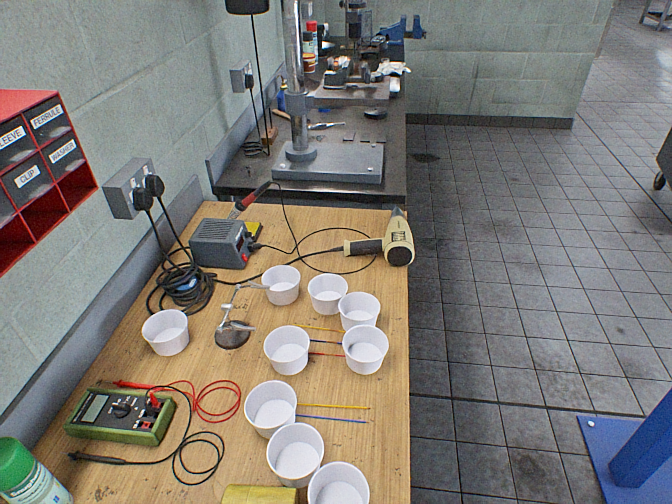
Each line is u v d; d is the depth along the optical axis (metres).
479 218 2.931
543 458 1.644
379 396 0.852
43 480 0.635
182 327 0.989
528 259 2.580
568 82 3.841
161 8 1.140
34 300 0.780
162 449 0.775
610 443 1.673
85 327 0.897
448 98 4.054
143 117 1.089
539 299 2.314
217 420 0.817
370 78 1.410
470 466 1.625
